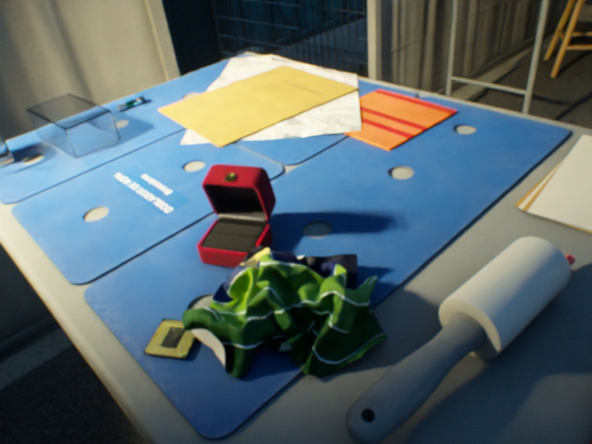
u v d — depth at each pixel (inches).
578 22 134.52
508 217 19.15
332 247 18.63
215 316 14.77
